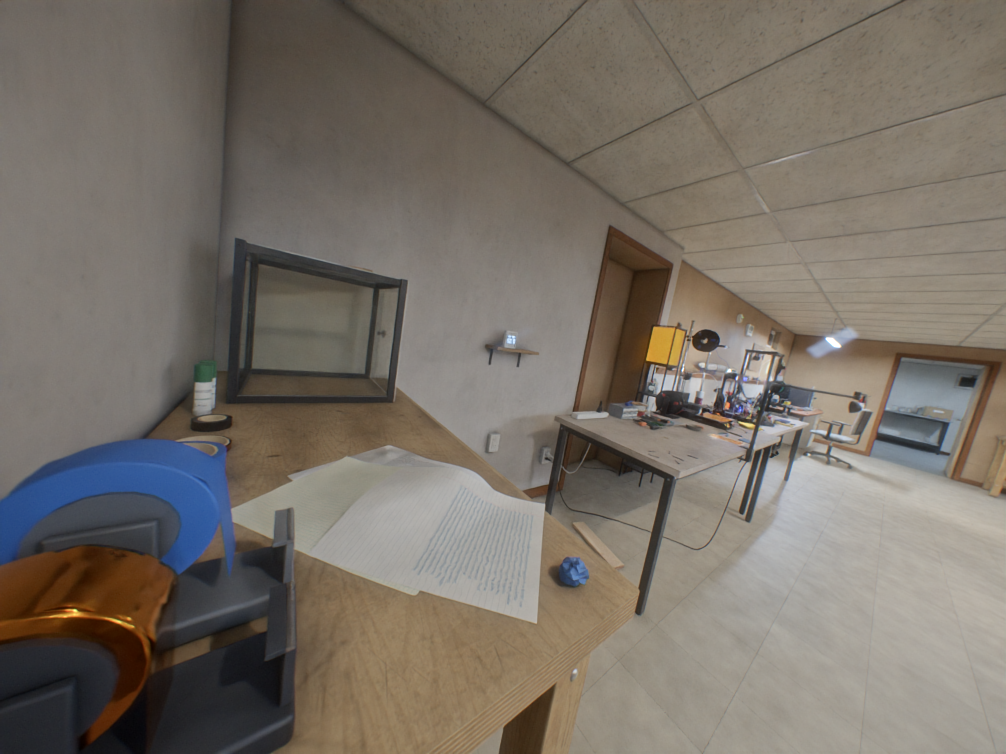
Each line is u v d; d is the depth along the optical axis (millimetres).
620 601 363
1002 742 1112
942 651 1481
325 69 1105
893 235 2030
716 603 1544
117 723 183
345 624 283
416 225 1399
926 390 8013
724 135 1414
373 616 295
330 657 255
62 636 140
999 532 3138
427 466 568
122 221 441
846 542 2392
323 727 212
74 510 203
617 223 2239
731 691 1131
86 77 347
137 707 191
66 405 355
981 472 4923
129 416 505
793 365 6821
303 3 1039
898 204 1700
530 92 1355
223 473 281
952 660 1438
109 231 412
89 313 384
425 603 318
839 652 1377
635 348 3001
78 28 329
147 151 497
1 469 278
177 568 244
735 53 1043
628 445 1491
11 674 131
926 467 5786
